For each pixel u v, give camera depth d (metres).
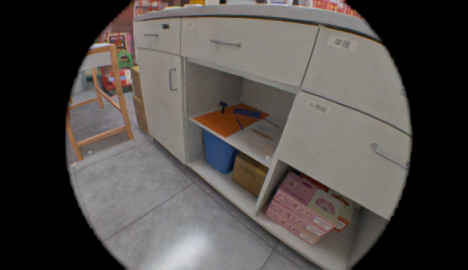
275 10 0.331
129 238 0.619
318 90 0.348
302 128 0.407
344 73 0.301
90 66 0.766
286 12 0.319
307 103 0.375
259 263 0.631
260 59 0.409
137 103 1.216
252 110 0.982
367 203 0.358
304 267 0.627
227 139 0.661
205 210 0.819
